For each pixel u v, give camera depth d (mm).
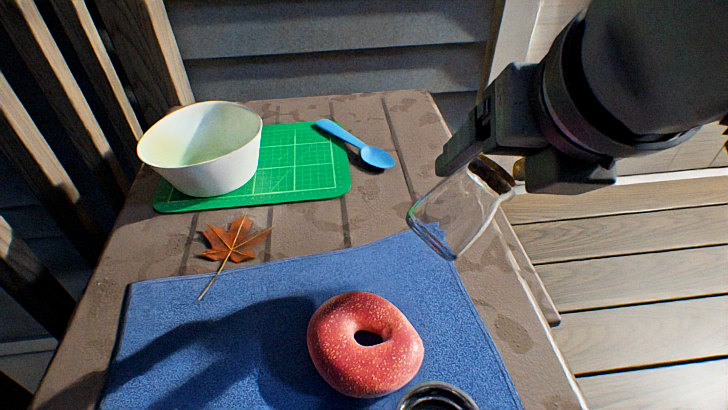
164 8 810
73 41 649
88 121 623
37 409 311
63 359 340
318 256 416
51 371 333
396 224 450
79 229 590
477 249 421
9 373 1609
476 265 406
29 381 1667
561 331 937
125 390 319
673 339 918
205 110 529
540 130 196
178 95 850
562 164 199
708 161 1336
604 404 817
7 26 513
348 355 309
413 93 675
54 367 335
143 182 513
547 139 200
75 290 1377
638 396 827
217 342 348
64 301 532
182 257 420
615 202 1256
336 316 334
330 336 320
